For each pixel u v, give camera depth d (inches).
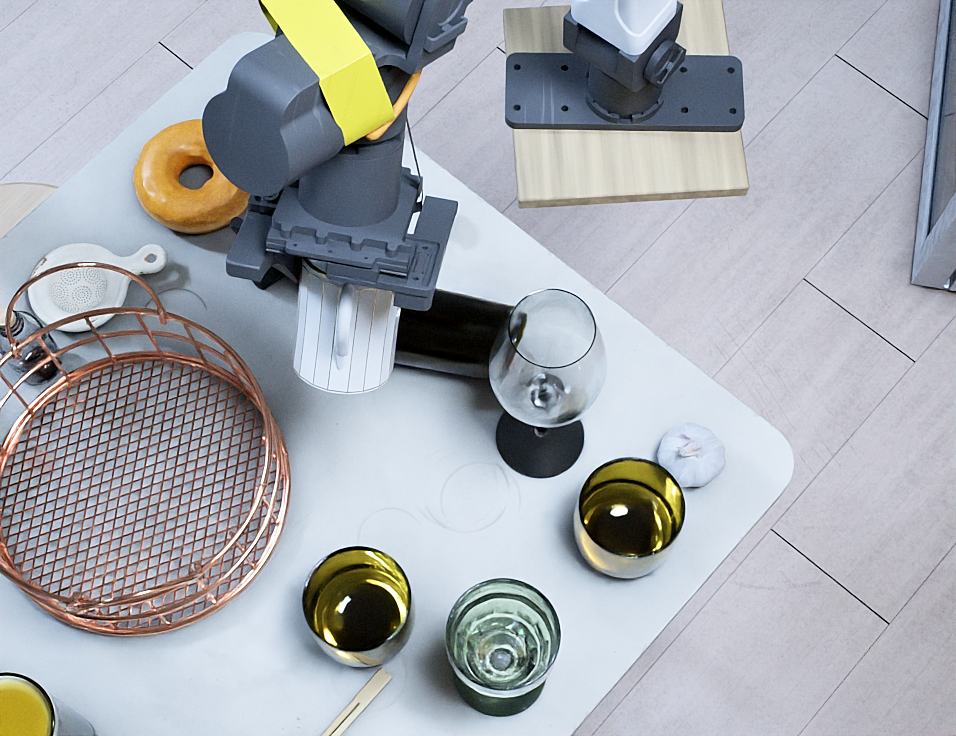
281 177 29.35
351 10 30.50
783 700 71.56
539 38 50.99
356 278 33.01
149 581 45.01
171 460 46.38
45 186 61.83
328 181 32.43
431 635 44.36
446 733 43.33
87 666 44.10
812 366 77.70
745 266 79.78
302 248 32.73
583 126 49.47
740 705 71.49
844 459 75.87
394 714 43.54
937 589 73.44
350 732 43.36
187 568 45.14
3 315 43.84
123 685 43.90
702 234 80.47
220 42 85.04
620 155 49.34
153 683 43.91
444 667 44.02
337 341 35.95
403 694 43.74
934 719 71.19
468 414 46.85
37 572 45.13
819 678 71.92
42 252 48.97
